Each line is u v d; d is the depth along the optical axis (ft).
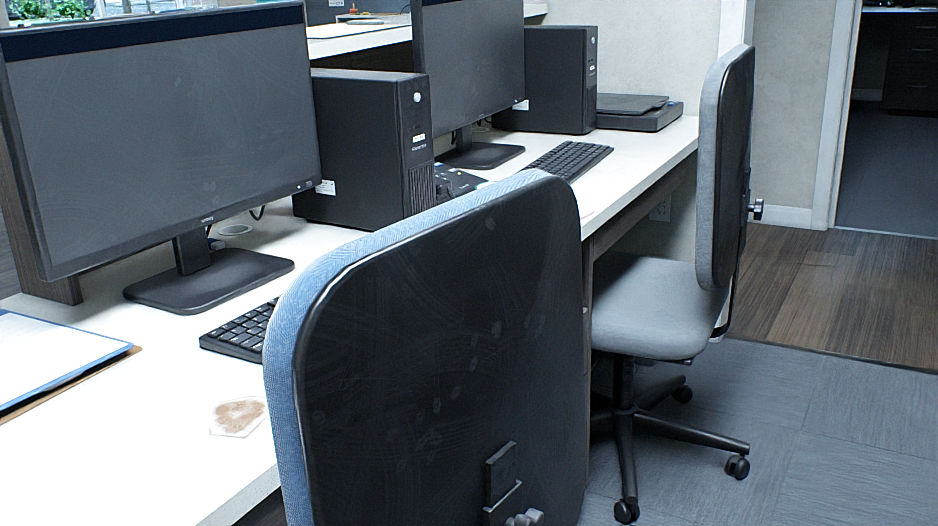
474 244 2.453
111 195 3.818
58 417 3.183
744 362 8.461
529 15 8.258
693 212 8.576
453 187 5.680
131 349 3.698
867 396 7.750
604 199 5.639
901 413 7.454
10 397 3.224
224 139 4.329
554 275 2.872
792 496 6.405
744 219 5.883
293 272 4.553
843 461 6.806
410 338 2.259
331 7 28.855
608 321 5.972
